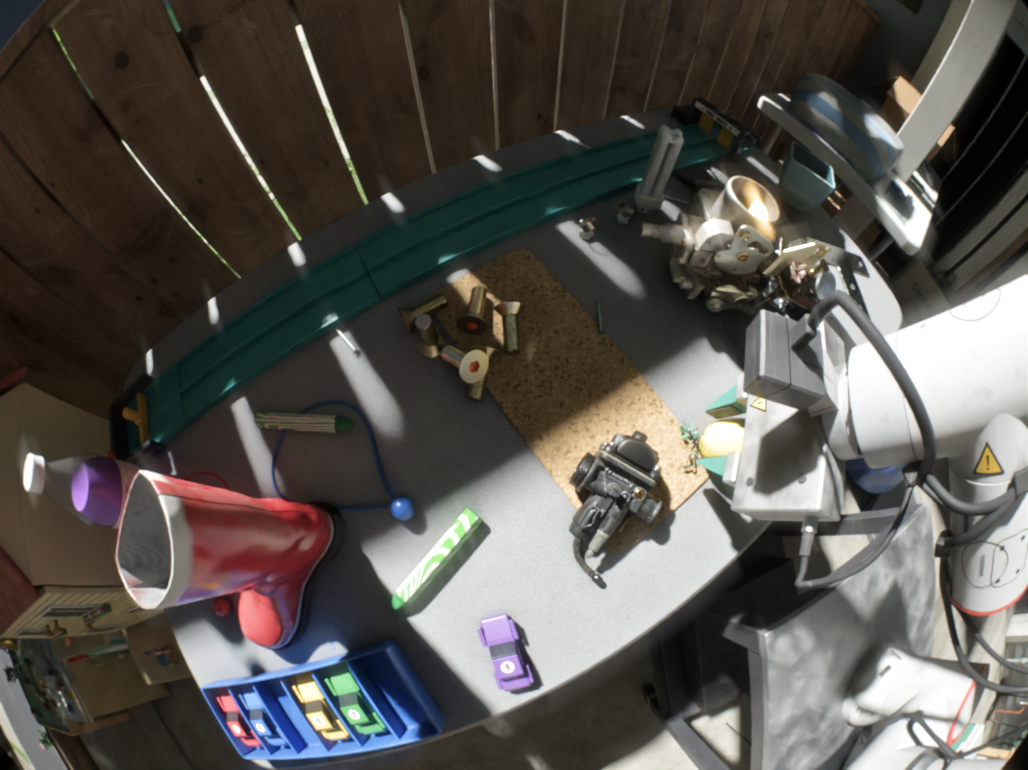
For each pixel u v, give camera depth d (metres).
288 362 0.357
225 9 0.187
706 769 0.332
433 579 0.280
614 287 0.386
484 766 0.664
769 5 0.473
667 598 0.269
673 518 0.297
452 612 0.269
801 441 0.181
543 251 0.405
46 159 0.129
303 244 0.421
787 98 0.667
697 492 0.304
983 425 0.064
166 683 0.635
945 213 0.836
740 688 0.507
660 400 0.335
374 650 0.229
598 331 0.363
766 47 0.636
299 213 0.546
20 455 0.136
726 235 0.279
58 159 0.148
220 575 0.135
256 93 0.322
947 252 0.897
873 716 0.145
